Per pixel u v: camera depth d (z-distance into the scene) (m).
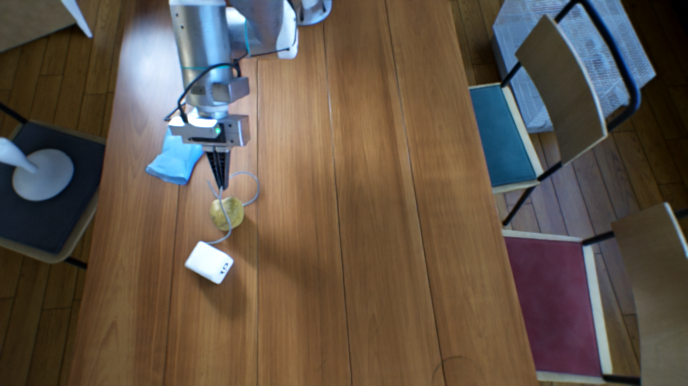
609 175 1.807
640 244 1.016
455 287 0.889
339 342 0.847
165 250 0.919
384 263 0.909
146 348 0.842
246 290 0.886
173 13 0.721
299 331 0.854
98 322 0.861
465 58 2.047
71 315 1.580
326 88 1.084
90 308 0.872
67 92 1.962
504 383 0.819
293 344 0.845
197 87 0.760
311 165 0.999
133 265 0.906
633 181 1.797
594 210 1.746
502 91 1.414
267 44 0.813
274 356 0.836
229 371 0.826
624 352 1.537
